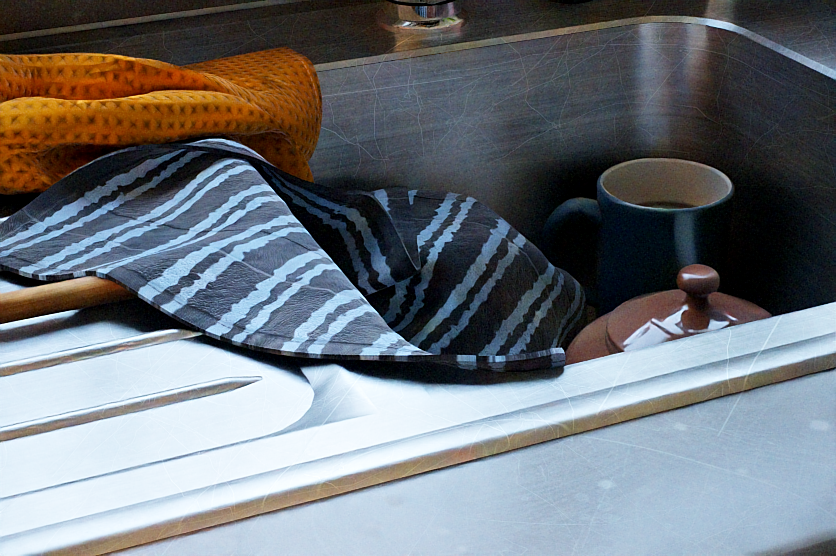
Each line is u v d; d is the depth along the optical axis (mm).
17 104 681
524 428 493
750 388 521
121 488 468
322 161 861
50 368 550
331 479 469
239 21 913
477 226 785
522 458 485
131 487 469
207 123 722
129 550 444
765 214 889
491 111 894
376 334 547
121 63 732
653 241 857
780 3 933
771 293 891
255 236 617
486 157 903
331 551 442
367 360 538
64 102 685
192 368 548
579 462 482
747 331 553
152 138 704
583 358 680
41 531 447
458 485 472
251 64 839
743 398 516
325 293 577
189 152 710
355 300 573
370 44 873
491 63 882
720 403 513
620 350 663
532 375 527
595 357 677
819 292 850
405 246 760
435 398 514
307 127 818
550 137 916
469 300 758
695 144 935
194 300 578
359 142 866
